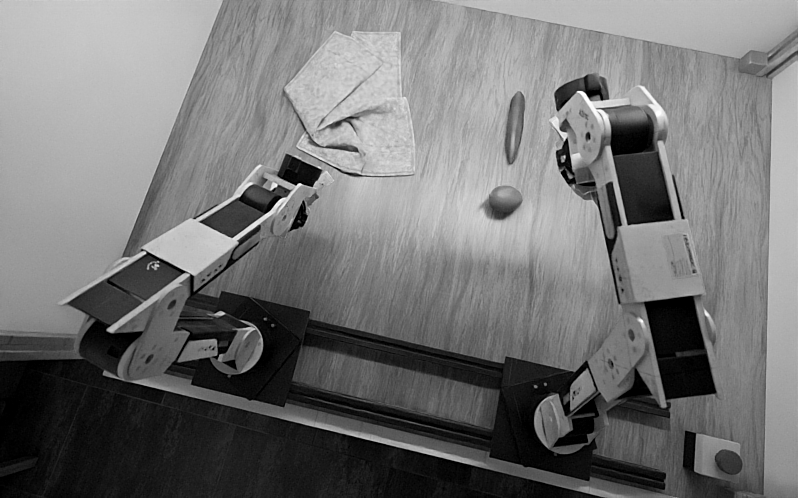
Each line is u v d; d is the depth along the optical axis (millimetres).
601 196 441
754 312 890
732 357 868
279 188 656
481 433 803
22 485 1544
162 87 921
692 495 807
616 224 420
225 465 1563
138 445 1578
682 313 403
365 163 960
